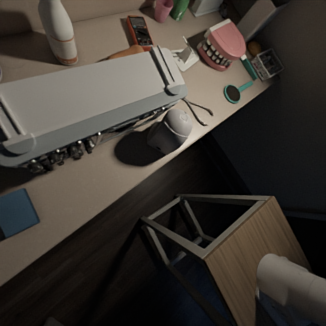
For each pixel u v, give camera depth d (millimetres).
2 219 364
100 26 566
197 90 668
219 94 708
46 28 400
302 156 1040
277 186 1309
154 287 1266
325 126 869
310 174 1064
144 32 590
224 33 654
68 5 481
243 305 508
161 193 1436
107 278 1167
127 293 1193
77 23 538
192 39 716
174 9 667
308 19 711
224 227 1598
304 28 735
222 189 1679
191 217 1349
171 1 624
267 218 615
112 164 489
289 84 887
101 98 310
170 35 674
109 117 313
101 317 1110
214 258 505
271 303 527
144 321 1197
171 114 436
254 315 515
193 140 612
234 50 655
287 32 783
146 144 541
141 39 583
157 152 549
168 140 454
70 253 1119
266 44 868
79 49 523
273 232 612
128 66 338
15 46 458
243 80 785
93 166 469
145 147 537
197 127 630
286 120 996
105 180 473
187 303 1331
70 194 435
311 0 677
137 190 1367
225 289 498
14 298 978
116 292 1170
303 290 440
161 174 1472
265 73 839
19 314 972
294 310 457
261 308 529
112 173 484
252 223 585
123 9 601
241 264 535
